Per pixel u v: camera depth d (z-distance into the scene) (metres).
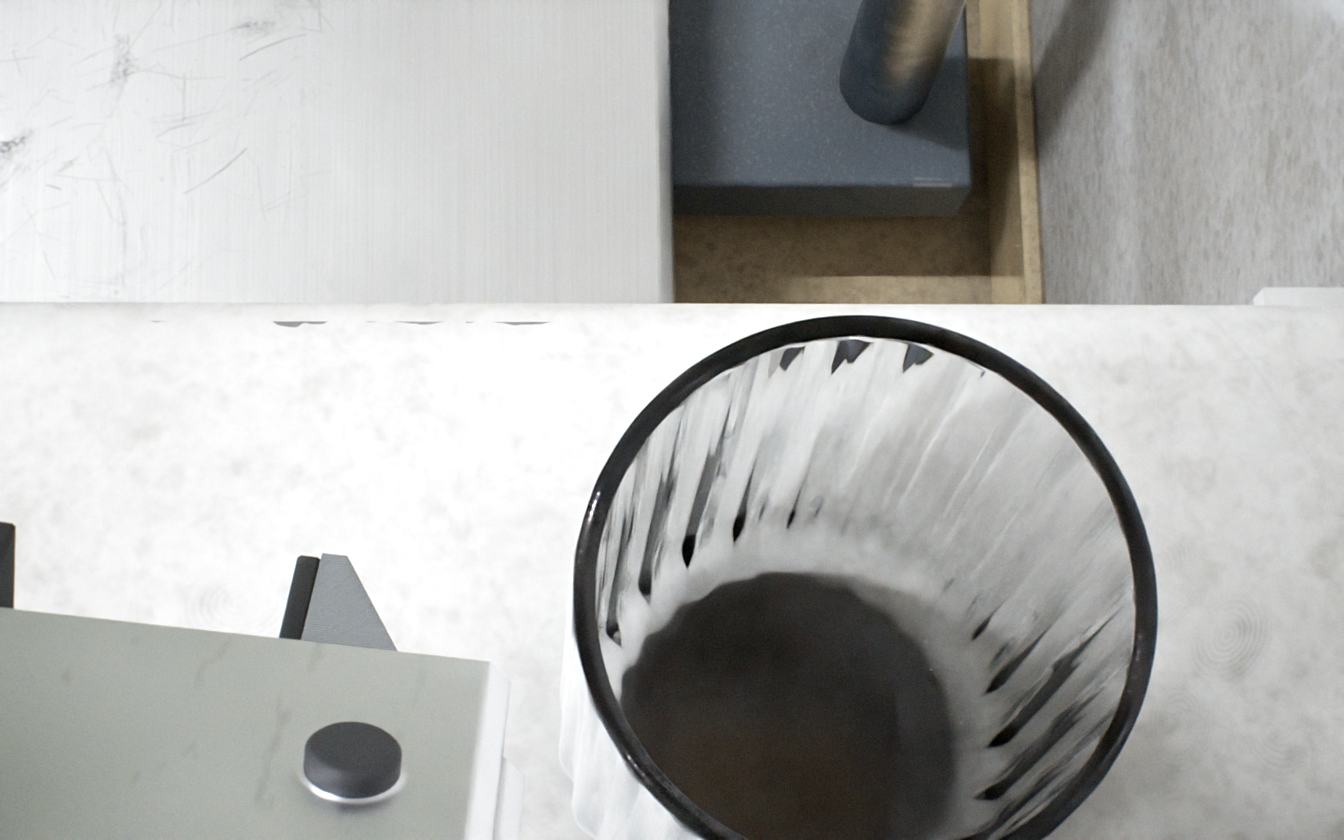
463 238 1.248
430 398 0.469
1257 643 0.467
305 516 0.463
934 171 1.316
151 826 0.194
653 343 0.474
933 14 1.209
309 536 0.462
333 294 1.239
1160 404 0.475
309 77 1.261
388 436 0.467
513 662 0.459
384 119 1.259
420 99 1.262
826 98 1.321
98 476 0.463
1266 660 0.466
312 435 0.466
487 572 0.462
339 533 0.463
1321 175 0.886
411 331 0.473
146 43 1.261
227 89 1.258
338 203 1.248
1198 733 0.463
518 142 1.260
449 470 0.466
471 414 0.468
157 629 0.212
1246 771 0.462
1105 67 1.178
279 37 1.265
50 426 0.464
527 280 1.245
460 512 0.465
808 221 1.381
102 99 1.254
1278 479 0.474
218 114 1.255
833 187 1.313
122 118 1.252
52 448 0.463
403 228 1.248
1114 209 1.162
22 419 0.464
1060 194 1.264
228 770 0.199
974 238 1.383
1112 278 1.165
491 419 0.468
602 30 1.274
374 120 1.259
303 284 1.239
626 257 1.250
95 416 0.465
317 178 1.251
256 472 0.464
